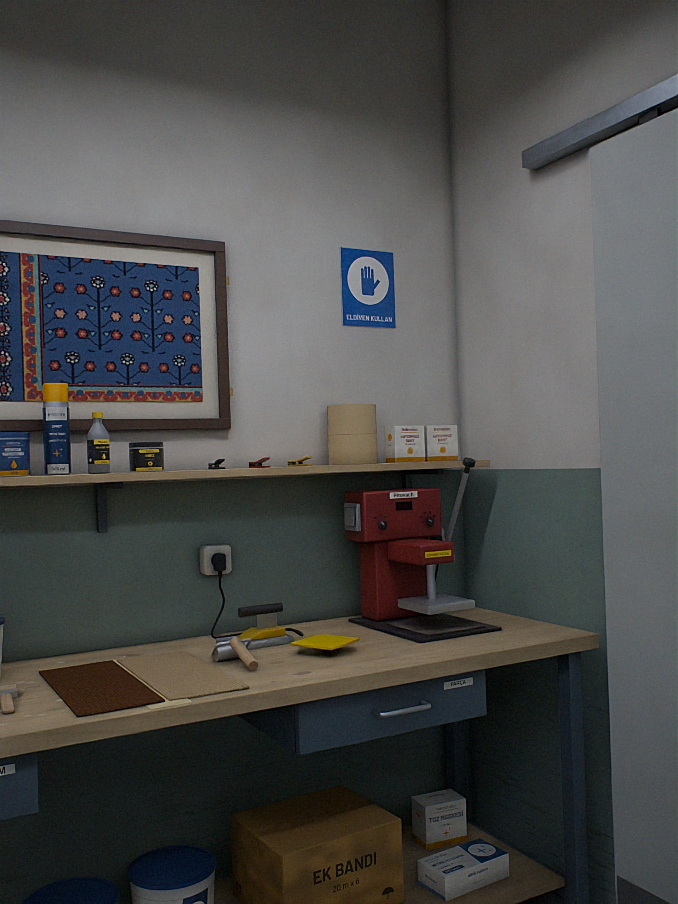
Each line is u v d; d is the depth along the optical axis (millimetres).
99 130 2376
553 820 2590
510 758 2758
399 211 2848
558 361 2521
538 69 2564
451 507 2923
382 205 2817
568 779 2352
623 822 2275
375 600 2560
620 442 2250
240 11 2588
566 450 2502
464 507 2937
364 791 2735
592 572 2424
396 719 2067
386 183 2826
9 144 2262
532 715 2660
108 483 2226
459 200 2918
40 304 2280
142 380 2408
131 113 2421
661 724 2157
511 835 2763
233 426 2548
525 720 2690
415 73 2891
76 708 1758
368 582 2593
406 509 2596
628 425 2225
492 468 2800
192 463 2484
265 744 2575
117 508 2377
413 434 2691
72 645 2311
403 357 2843
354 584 2734
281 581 2612
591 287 2400
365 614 2614
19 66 2278
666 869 2154
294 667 2070
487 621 2561
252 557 2568
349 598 2724
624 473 2241
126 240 2382
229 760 2519
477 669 2140
